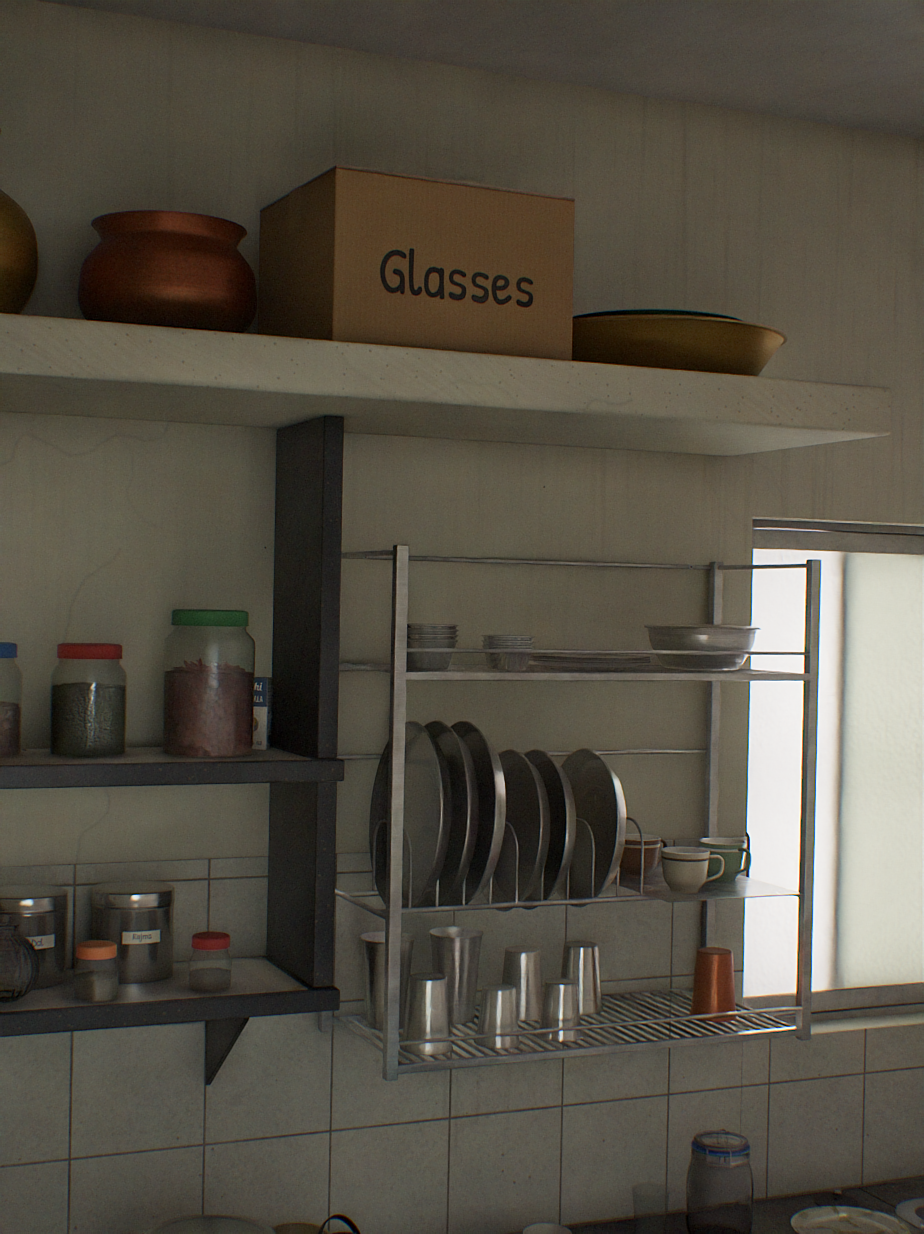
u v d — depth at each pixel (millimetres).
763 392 2406
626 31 2519
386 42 2591
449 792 2416
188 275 2202
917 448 3064
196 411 2371
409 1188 2696
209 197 2546
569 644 2796
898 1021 3092
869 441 3022
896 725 3152
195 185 2537
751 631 2656
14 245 2150
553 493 2779
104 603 2496
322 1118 2637
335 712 2388
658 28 2503
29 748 2457
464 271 2310
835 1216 2866
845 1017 3106
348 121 2629
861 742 3122
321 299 2265
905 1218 2870
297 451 2485
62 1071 2478
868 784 3130
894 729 3151
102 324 2040
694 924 2893
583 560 2803
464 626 2722
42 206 2450
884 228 3026
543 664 2588
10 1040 2448
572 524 2794
